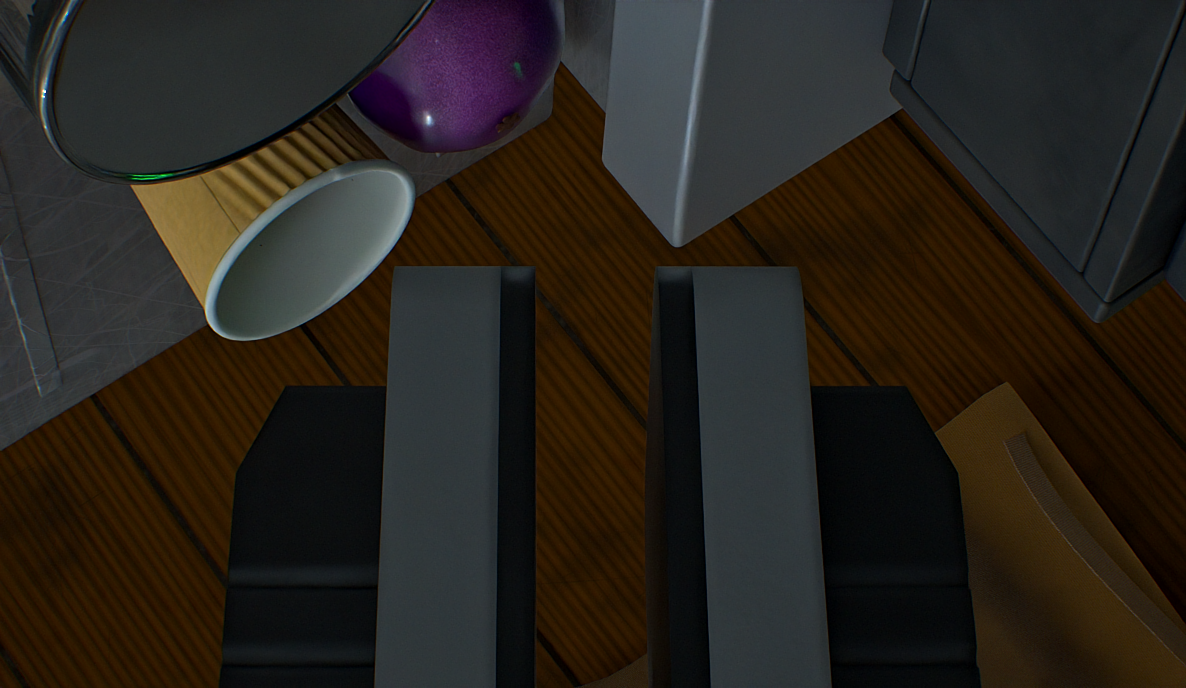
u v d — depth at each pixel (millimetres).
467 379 122
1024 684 1634
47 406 791
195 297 798
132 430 1746
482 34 660
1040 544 1694
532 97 680
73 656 1673
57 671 1667
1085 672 1660
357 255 703
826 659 114
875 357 1796
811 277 1822
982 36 758
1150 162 718
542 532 1727
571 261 1819
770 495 119
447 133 674
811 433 121
